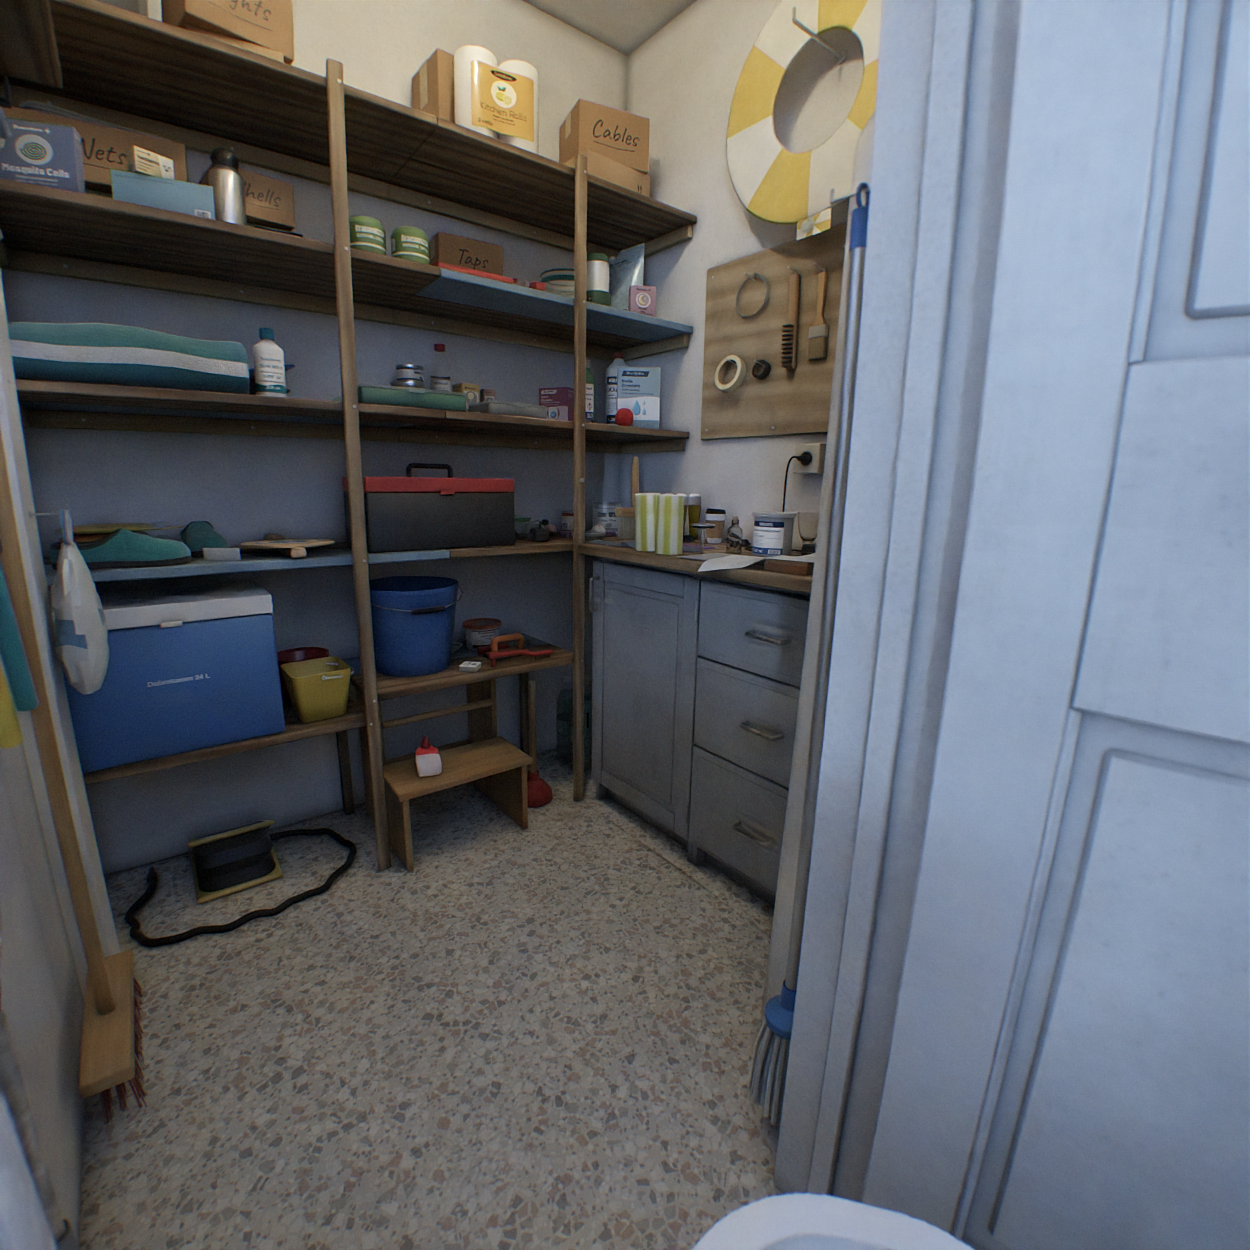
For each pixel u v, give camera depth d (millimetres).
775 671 1365
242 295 1524
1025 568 513
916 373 587
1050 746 519
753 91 1587
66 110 1168
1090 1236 550
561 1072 1075
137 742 1270
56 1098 824
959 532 586
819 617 906
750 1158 932
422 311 1783
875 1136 688
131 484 1471
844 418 740
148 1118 956
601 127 1801
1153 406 441
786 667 1337
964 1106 612
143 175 1137
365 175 1637
